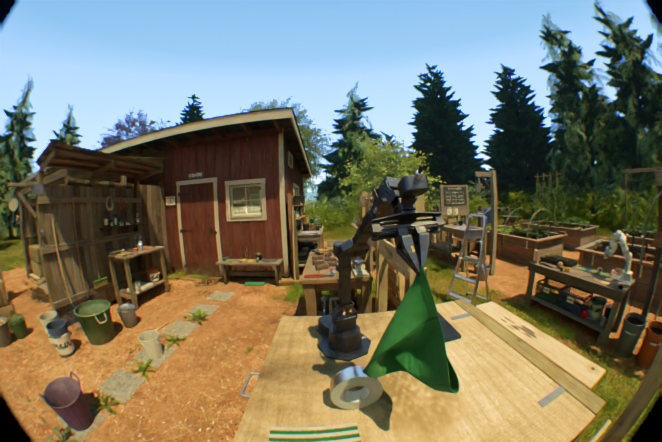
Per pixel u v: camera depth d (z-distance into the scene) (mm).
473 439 268
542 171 9619
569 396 219
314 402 499
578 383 234
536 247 3326
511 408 310
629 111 2759
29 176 6506
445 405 417
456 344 699
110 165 2136
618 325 714
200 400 1128
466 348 657
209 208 4264
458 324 840
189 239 4279
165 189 4255
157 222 3968
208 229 4278
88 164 1856
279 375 620
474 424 314
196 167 4234
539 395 298
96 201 2166
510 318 809
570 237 3736
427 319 340
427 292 345
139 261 3278
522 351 518
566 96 6700
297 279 4203
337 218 10998
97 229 2191
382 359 399
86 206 1979
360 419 425
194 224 4271
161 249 3201
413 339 356
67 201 1587
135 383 1038
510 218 7425
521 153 10327
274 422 411
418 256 395
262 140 4254
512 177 11469
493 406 348
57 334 798
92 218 2097
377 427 389
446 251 4623
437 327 322
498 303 2359
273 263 3867
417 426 368
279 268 4118
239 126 4112
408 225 411
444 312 977
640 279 788
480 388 437
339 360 709
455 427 328
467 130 14912
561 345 467
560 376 311
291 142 5126
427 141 15465
